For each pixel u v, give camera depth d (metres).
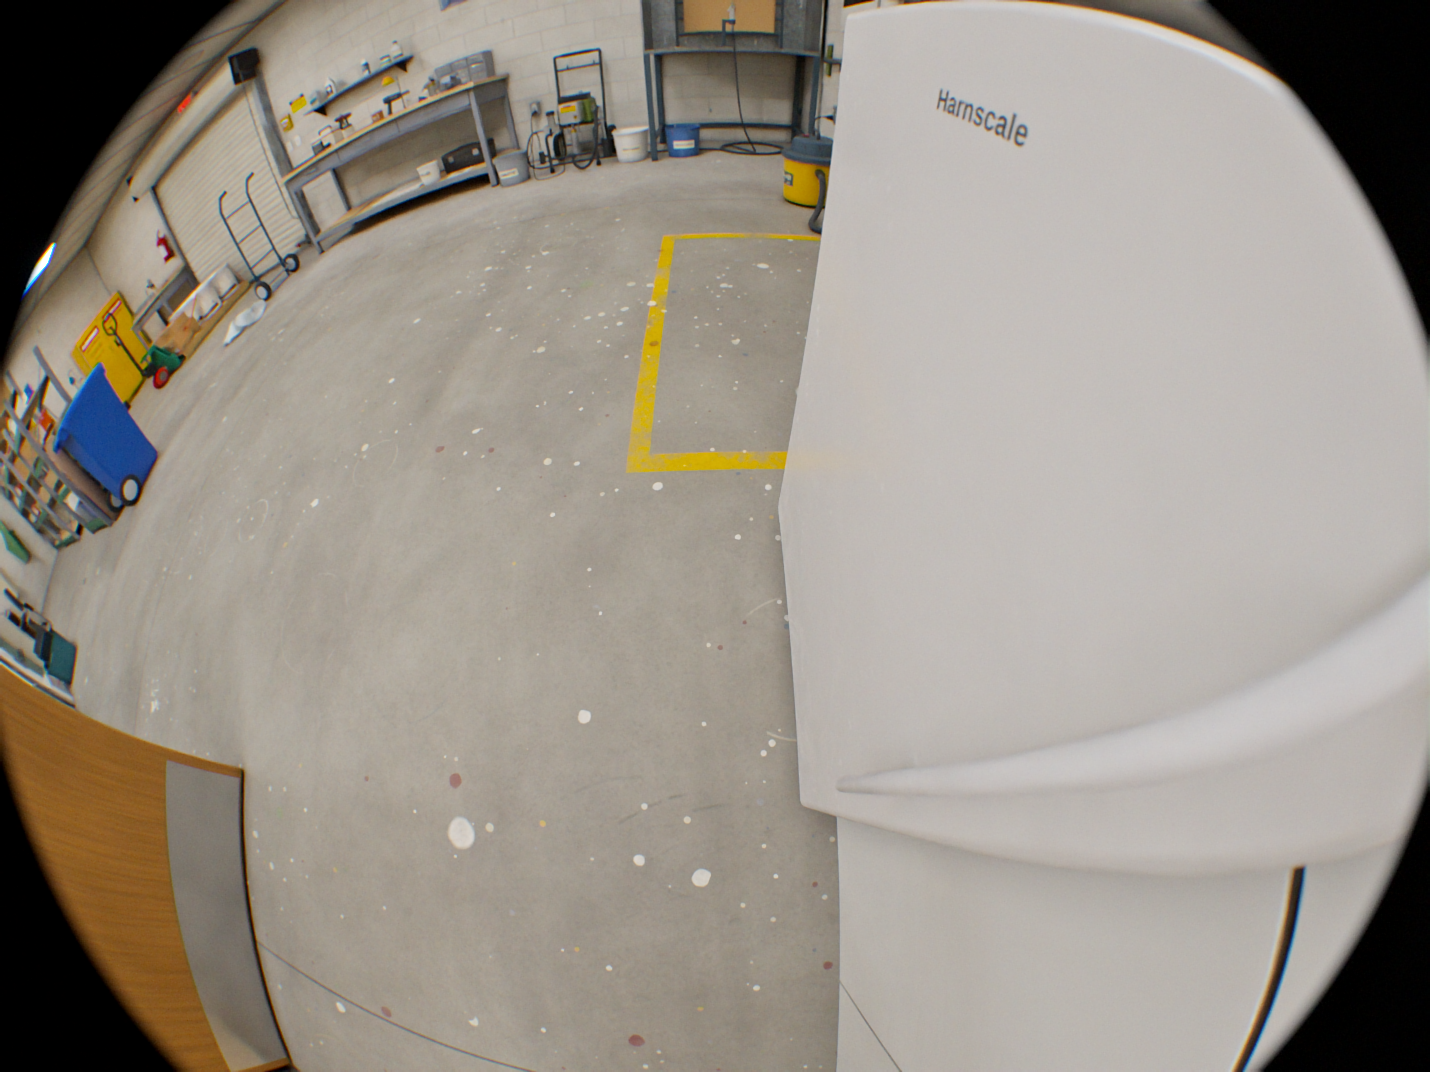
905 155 0.182
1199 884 0.062
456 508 0.937
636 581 0.851
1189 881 0.067
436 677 0.759
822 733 0.497
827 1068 0.424
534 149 2.465
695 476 0.961
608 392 1.090
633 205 1.769
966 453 0.189
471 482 0.970
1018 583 0.153
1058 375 0.117
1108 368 0.093
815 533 0.536
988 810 0.158
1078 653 0.116
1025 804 0.133
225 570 0.870
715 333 1.201
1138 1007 0.056
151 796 0.293
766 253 1.460
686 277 1.366
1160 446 0.078
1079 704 0.113
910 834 0.240
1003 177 0.112
